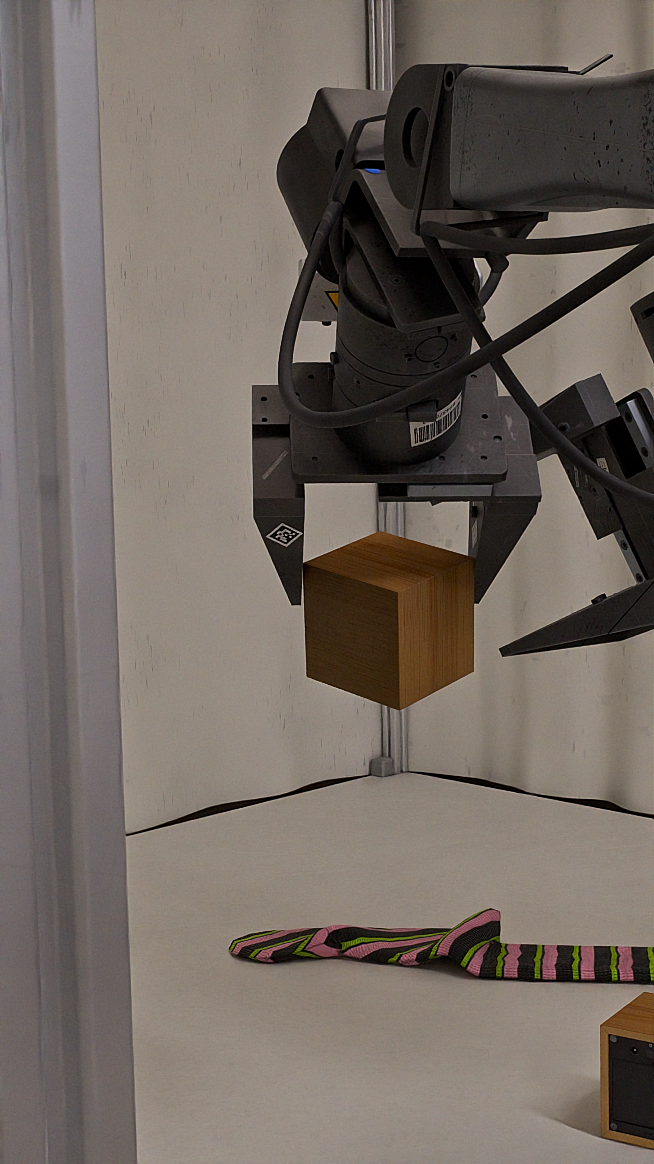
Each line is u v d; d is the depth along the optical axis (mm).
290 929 1332
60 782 191
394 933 1282
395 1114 989
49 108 182
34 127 183
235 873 1490
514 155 626
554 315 564
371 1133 964
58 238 184
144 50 1599
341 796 1762
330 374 804
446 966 1239
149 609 1638
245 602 1733
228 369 1699
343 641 875
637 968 1201
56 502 187
